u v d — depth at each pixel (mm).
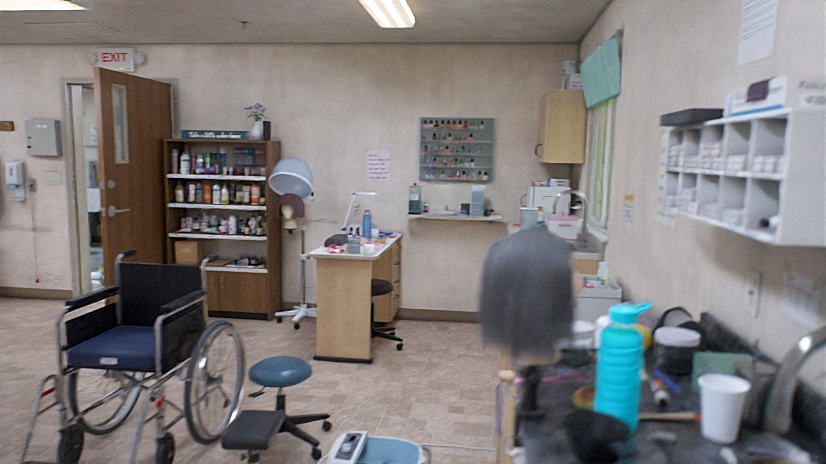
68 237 5551
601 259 3436
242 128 5199
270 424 2371
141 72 5251
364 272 4020
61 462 2586
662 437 1173
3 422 3110
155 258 5047
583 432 1149
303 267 4976
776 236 1049
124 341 2696
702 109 1405
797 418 1244
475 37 4641
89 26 4499
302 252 4963
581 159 4241
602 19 3770
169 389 3584
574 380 1473
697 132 1560
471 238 5065
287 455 2833
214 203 5069
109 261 4395
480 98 4904
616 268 3099
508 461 2161
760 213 1171
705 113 1406
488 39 4709
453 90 4924
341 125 5083
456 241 5085
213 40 5002
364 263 4012
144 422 2408
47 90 5387
